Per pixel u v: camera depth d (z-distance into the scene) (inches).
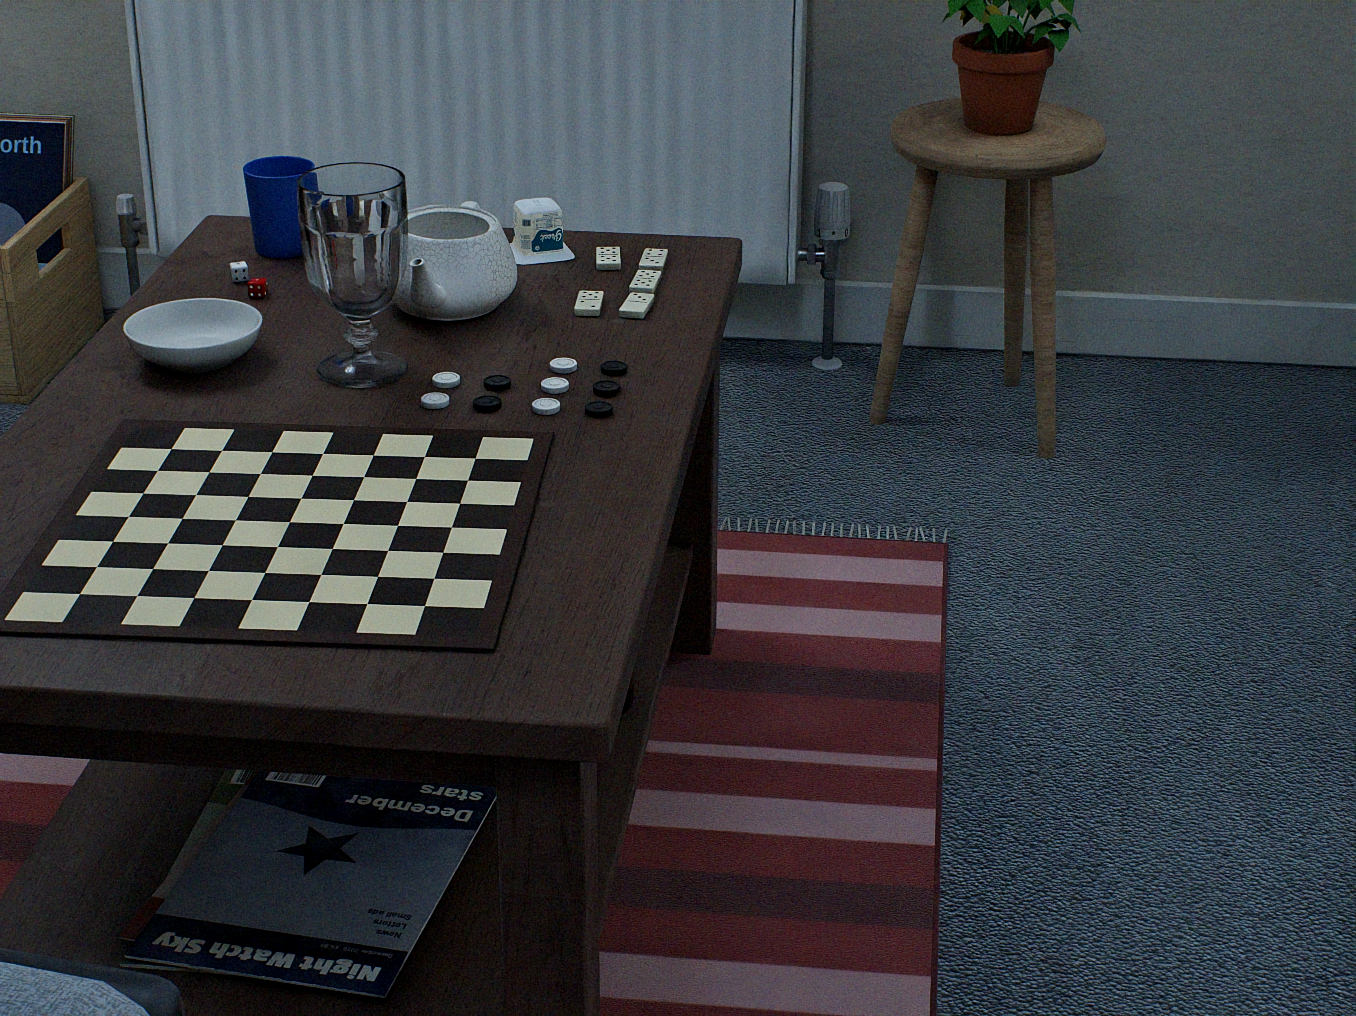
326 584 64.52
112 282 131.64
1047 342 112.54
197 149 122.39
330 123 121.14
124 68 126.29
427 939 70.02
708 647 96.22
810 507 109.60
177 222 124.39
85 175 129.36
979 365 125.59
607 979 76.73
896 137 111.09
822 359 125.33
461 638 61.79
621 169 120.24
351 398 76.66
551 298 85.12
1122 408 120.40
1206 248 123.68
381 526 67.81
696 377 78.42
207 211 123.92
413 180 121.85
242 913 70.49
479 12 117.50
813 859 83.04
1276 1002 76.18
